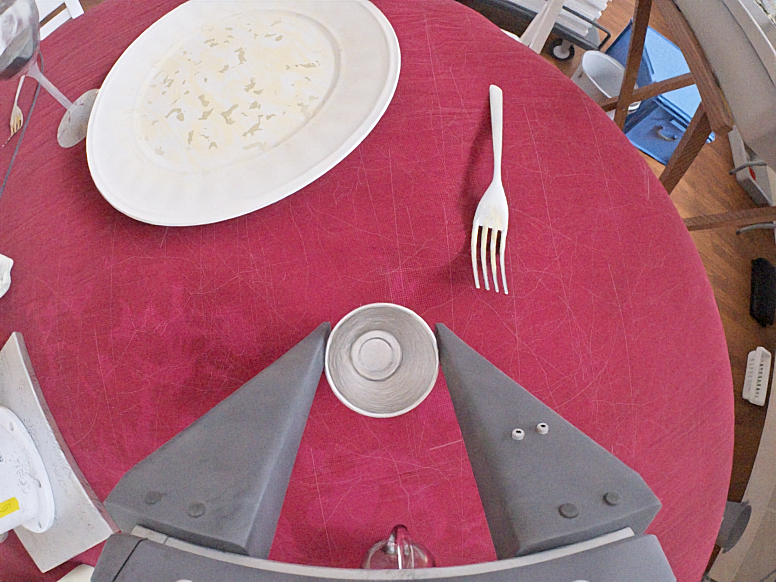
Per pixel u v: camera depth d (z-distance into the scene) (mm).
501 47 253
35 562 124
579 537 52
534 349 220
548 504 60
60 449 161
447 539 195
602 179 246
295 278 212
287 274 212
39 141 204
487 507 74
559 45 1126
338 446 199
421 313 216
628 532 50
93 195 205
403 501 197
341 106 217
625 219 243
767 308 1065
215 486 63
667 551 203
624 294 234
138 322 196
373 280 217
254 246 212
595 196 244
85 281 195
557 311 226
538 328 223
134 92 208
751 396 1003
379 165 229
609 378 223
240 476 68
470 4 1226
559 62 1217
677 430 223
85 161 207
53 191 200
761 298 1099
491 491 73
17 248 188
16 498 112
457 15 250
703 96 280
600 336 227
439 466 203
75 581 120
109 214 204
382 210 224
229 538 50
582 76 937
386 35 222
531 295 225
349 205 222
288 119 220
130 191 189
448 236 226
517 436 83
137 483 57
